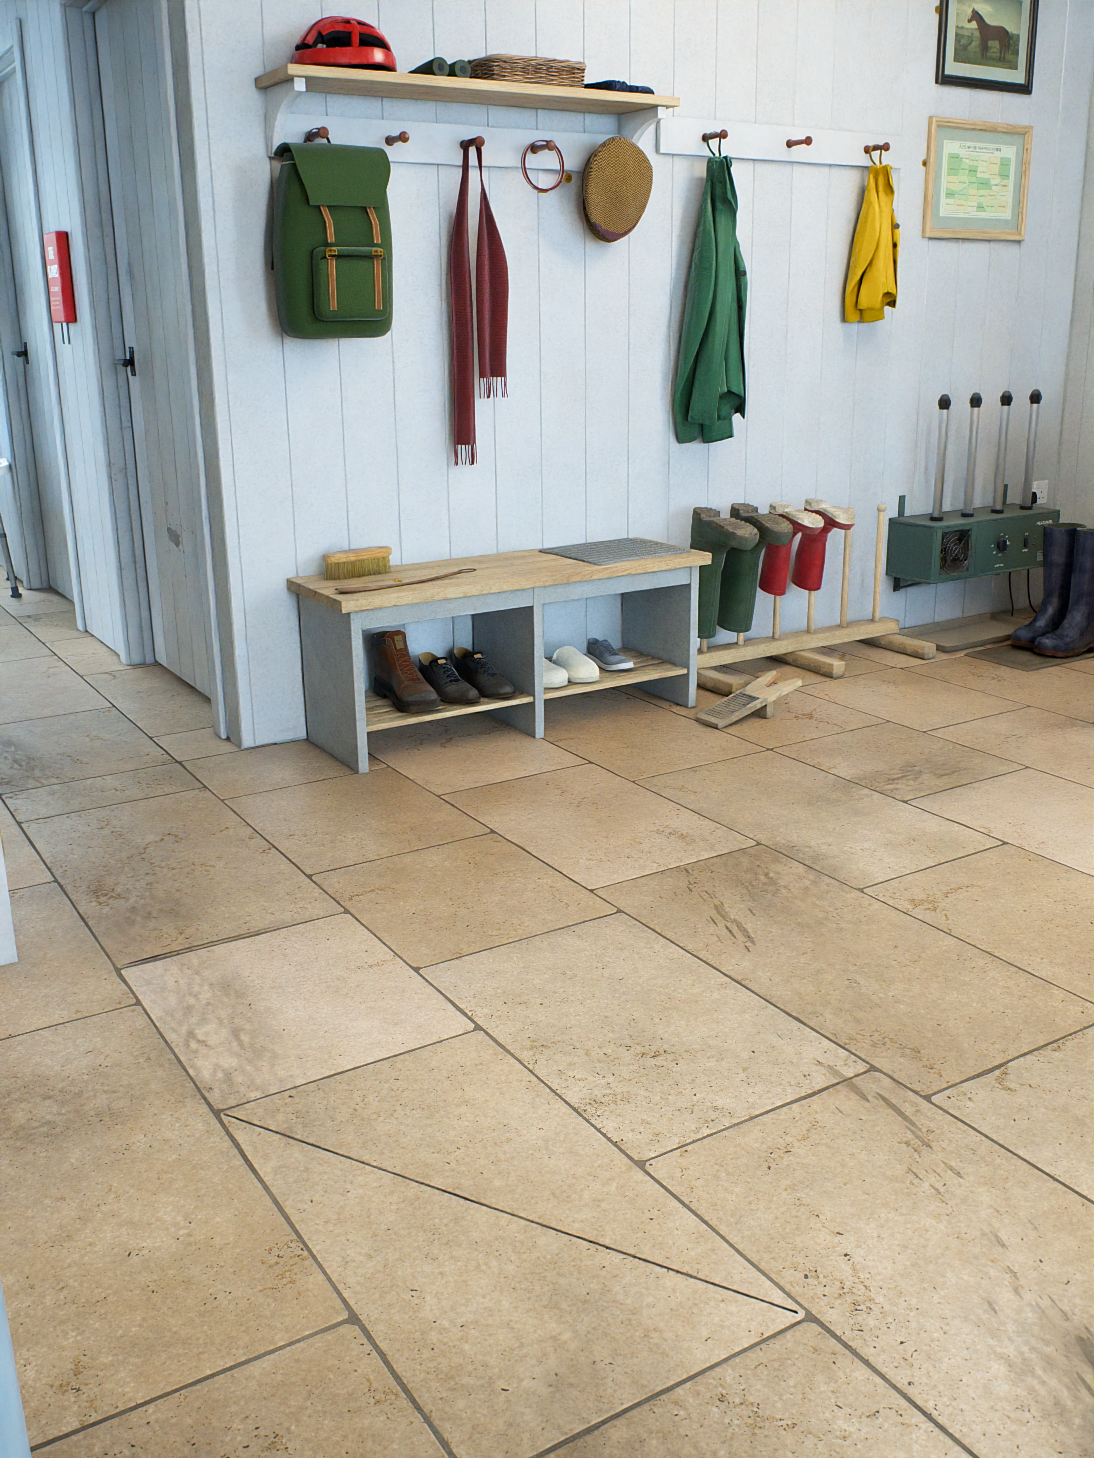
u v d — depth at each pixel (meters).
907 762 3.491
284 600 3.617
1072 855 2.886
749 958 2.450
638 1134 1.929
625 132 3.777
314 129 3.288
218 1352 1.528
